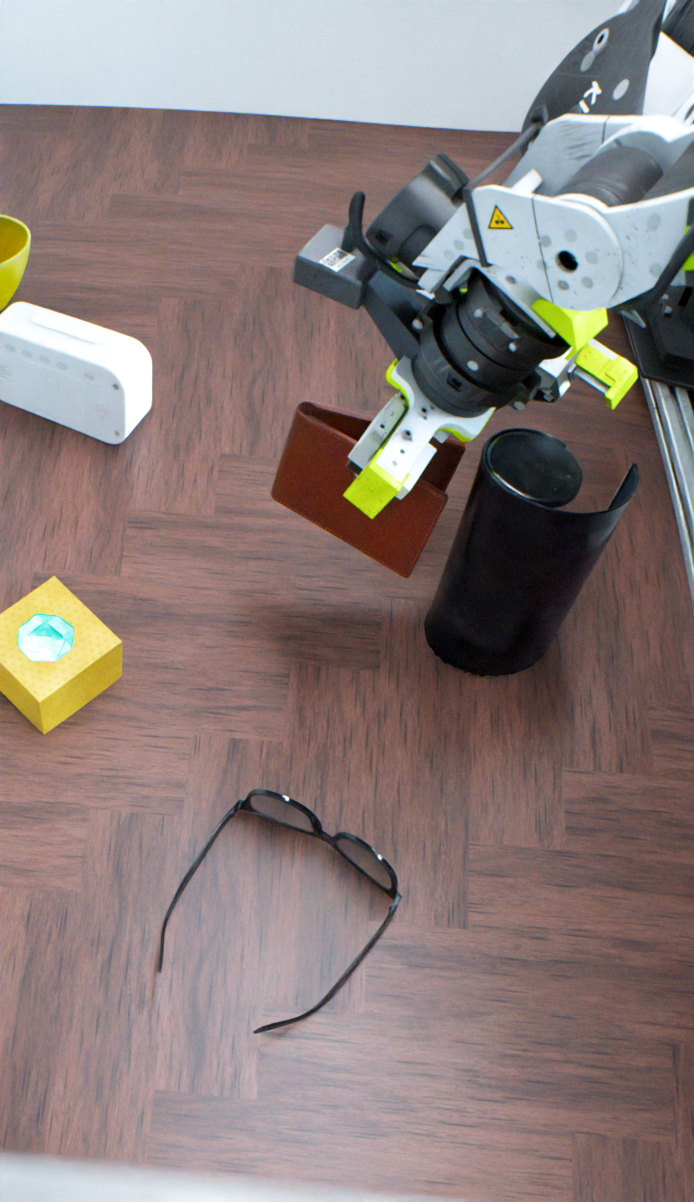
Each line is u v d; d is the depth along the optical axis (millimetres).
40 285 927
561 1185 670
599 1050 697
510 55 973
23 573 820
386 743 769
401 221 491
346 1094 690
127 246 946
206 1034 704
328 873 739
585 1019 703
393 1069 695
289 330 902
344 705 779
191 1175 676
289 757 767
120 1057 701
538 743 767
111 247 946
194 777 763
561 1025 702
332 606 806
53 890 738
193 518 834
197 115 1036
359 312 911
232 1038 703
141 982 717
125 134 1023
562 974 713
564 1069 693
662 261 419
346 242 543
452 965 716
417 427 588
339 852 736
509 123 1015
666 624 799
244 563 820
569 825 747
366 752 767
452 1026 703
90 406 831
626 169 427
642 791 754
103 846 748
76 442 861
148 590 813
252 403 872
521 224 444
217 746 771
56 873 742
